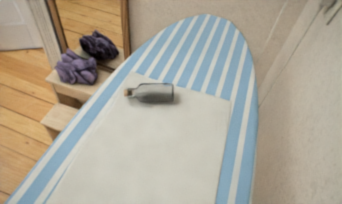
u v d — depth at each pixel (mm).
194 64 559
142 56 556
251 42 834
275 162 517
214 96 493
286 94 599
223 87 517
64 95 1276
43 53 1809
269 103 729
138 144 398
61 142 387
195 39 627
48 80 1104
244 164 398
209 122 446
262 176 569
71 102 1367
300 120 461
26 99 1504
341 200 270
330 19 463
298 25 694
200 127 436
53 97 1539
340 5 440
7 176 1173
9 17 1595
